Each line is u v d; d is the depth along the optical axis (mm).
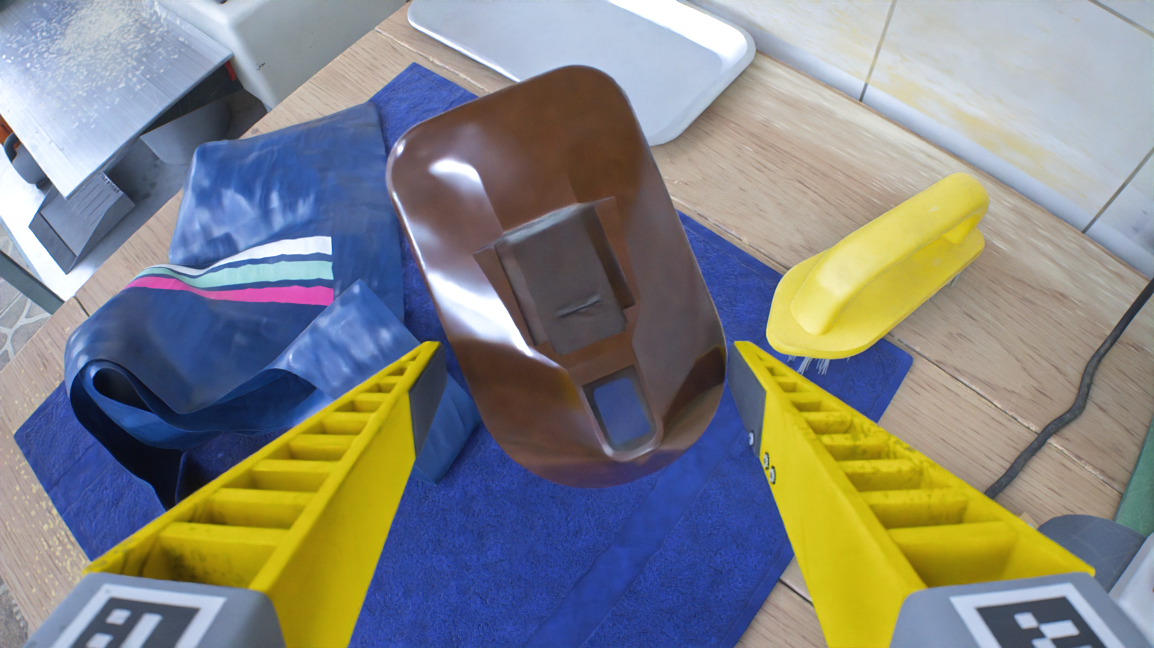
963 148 493
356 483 112
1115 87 369
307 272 432
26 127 661
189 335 381
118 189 1360
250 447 406
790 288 387
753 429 154
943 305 425
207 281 419
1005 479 367
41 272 1339
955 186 360
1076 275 428
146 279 396
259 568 90
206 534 89
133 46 700
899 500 99
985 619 71
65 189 610
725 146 491
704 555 364
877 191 467
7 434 424
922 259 394
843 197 466
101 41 715
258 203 469
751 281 436
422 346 176
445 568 369
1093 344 406
